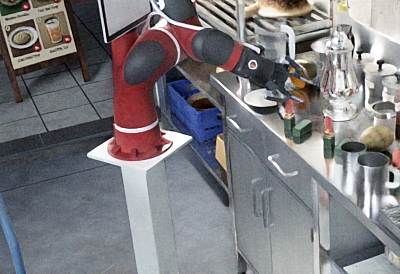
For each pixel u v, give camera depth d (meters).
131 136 2.391
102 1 2.149
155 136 2.421
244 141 2.588
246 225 2.783
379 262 2.199
